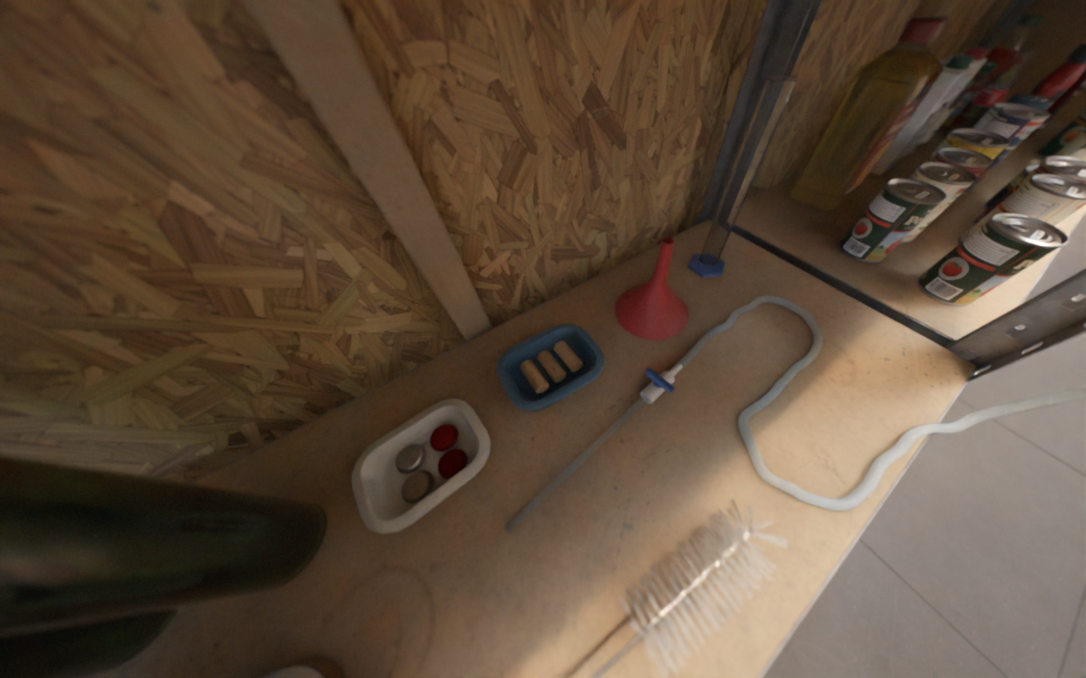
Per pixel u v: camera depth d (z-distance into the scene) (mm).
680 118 429
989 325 359
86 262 203
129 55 165
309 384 362
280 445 330
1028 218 377
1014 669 541
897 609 593
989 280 390
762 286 465
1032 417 823
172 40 169
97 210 192
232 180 217
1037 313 312
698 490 292
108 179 187
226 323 272
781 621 234
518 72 277
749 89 414
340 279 304
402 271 337
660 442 322
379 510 272
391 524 260
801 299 446
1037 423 812
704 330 414
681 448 317
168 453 318
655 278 376
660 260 353
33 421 240
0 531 275
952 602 598
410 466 303
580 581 252
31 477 263
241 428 347
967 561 636
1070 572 621
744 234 565
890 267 485
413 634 235
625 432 329
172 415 296
